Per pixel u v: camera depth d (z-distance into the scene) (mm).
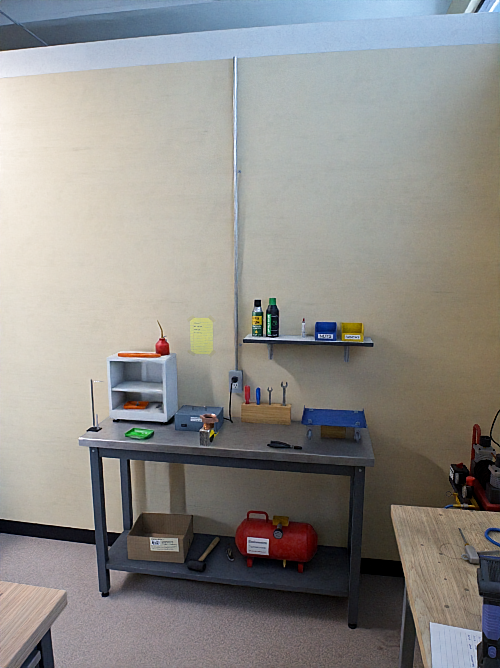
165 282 2595
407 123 2264
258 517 2725
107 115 2502
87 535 2938
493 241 2283
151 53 2412
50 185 2618
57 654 2104
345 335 2321
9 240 2713
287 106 2344
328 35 2260
